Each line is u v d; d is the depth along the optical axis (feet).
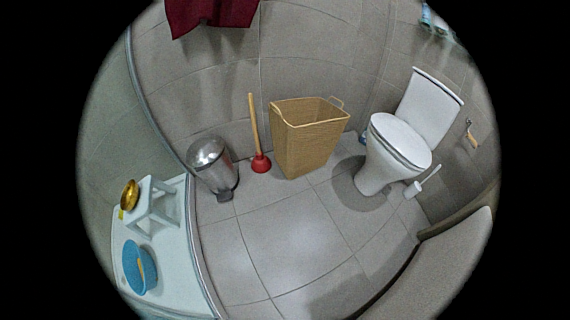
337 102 2.474
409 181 2.215
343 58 1.590
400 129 1.207
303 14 0.779
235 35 0.820
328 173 2.470
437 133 0.997
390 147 1.031
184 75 0.893
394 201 2.029
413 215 1.743
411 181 2.152
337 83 2.049
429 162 0.846
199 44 0.687
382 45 1.347
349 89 2.277
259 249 1.505
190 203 1.655
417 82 0.989
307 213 1.920
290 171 2.073
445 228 0.696
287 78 1.650
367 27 0.968
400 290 0.528
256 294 1.021
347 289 1.048
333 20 0.895
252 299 0.953
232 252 1.416
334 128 1.669
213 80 1.185
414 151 0.918
